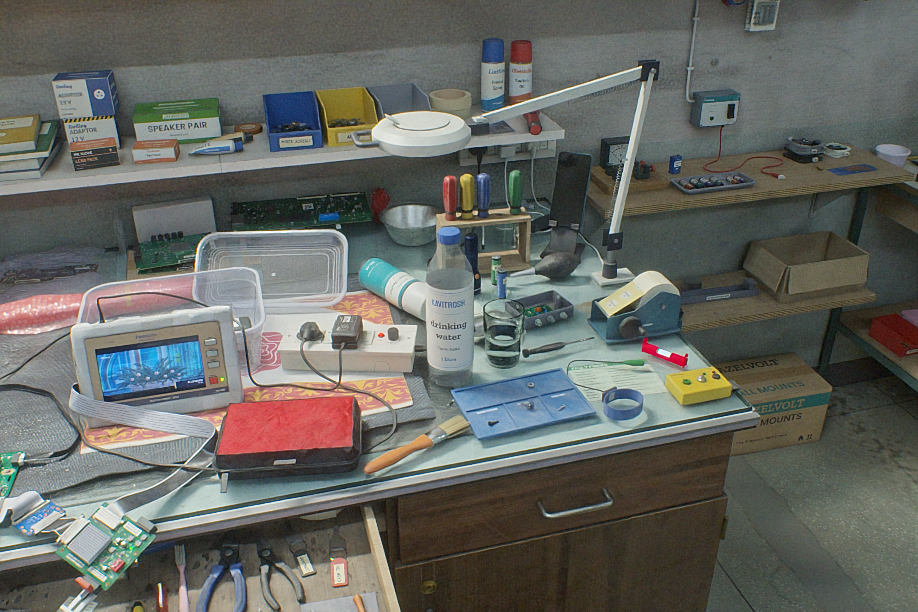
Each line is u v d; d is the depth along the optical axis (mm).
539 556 1374
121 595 1134
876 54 2231
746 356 2615
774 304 2266
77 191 1837
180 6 1722
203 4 1732
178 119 1721
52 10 1661
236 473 1195
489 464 1253
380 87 1857
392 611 1056
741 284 2322
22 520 1137
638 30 2018
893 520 2243
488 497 1284
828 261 2248
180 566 1174
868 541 2177
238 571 1154
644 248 2319
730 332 2550
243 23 1770
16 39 1667
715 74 2129
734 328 2547
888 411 2670
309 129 1810
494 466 1249
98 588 1033
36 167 1577
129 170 1611
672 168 2113
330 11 1807
